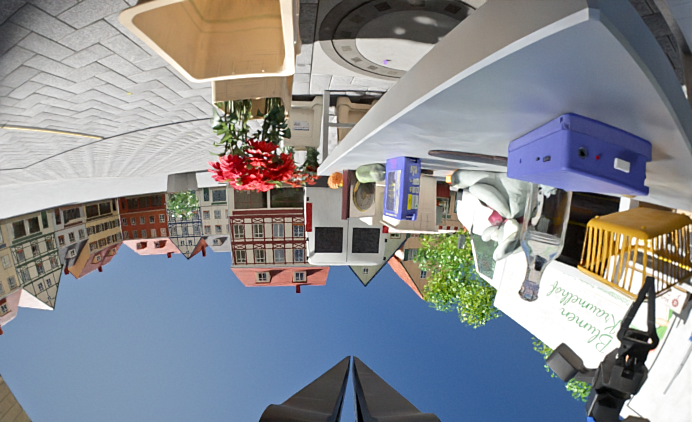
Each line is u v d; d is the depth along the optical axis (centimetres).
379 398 8.6
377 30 60.2
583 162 10.4
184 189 625.5
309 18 54.3
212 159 406.3
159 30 18.8
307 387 9.3
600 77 5.1
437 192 1080.9
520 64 7.2
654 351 130.0
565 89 7.6
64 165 185.0
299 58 82.3
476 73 9.4
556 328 298.5
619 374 12.9
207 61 32.9
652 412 106.4
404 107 18.2
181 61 27.2
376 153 45.1
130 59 55.3
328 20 55.6
